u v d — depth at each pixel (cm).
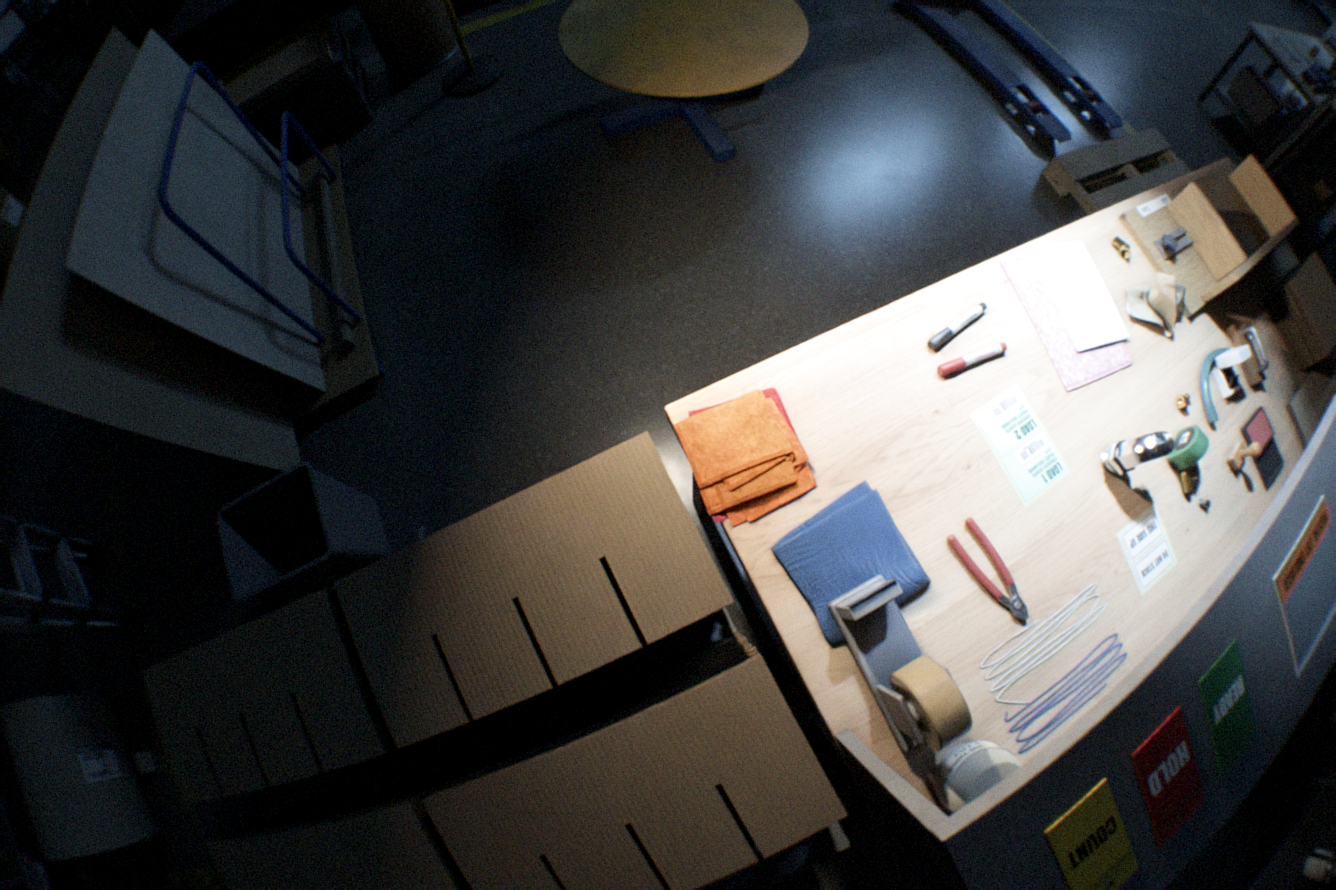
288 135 188.5
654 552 54.3
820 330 177.5
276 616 50.7
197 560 149.4
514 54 221.1
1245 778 29.7
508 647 51.1
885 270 185.2
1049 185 201.9
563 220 189.9
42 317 65.2
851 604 62.5
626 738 48.7
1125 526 73.4
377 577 52.7
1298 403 78.9
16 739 66.8
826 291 182.0
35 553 109.1
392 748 48.6
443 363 172.8
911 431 77.9
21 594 82.5
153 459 160.0
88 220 72.5
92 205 74.0
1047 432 78.1
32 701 79.0
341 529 127.8
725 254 185.8
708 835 45.6
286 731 46.7
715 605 52.8
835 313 179.5
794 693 144.1
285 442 151.8
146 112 96.6
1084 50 241.2
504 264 184.2
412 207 192.8
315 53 175.1
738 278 182.9
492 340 175.3
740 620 150.3
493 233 188.3
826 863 127.8
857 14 234.5
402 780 63.0
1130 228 90.4
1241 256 78.0
